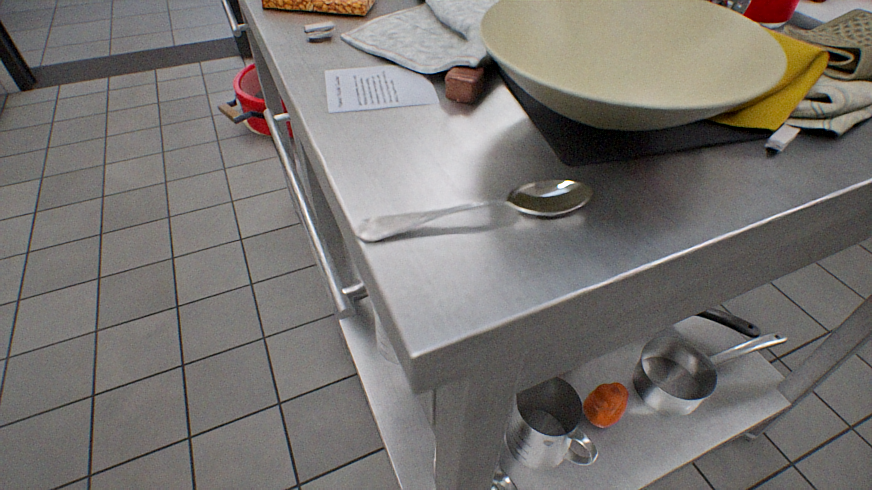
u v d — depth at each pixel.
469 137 0.364
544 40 0.391
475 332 0.243
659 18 0.393
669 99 0.359
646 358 1.038
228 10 0.840
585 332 0.409
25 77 2.151
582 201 0.302
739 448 1.101
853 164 0.347
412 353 0.234
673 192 0.322
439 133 0.367
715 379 0.931
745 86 0.315
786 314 1.368
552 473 0.875
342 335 1.162
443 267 0.272
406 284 0.263
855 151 0.359
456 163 0.341
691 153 0.354
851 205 0.347
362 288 0.415
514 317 0.249
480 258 0.278
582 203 0.299
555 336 0.282
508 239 0.289
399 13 0.514
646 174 0.335
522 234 0.292
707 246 0.290
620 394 0.899
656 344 1.005
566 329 0.282
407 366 0.249
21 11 2.822
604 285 0.266
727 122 0.371
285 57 0.454
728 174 0.337
